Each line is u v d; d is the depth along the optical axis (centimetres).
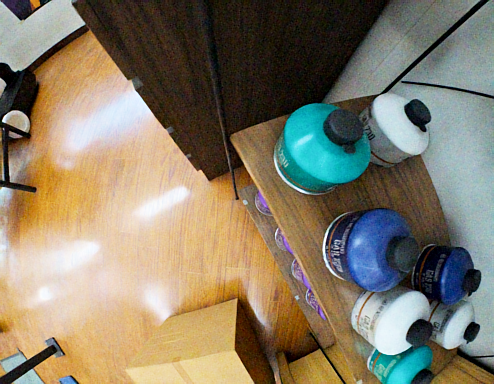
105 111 65.8
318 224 23.0
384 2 10.4
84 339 67.8
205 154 47.4
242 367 37.8
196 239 71.1
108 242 68.3
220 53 17.5
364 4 11.3
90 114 65.0
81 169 66.0
